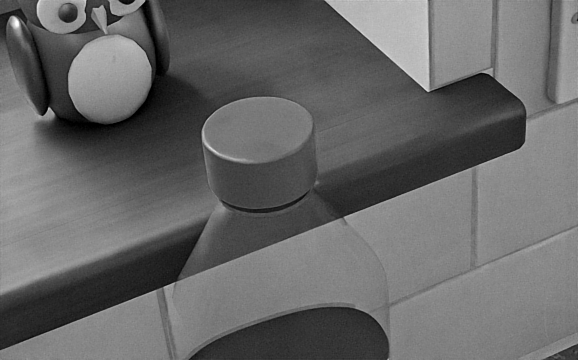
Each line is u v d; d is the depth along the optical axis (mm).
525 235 598
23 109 538
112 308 505
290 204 422
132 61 503
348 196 491
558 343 657
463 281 595
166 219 471
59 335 500
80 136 518
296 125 418
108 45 495
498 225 585
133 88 509
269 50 558
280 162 406
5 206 485
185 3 598
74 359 510
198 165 496
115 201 482
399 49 534
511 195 578
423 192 550
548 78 543
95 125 524
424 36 509
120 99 508
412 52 524
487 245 589
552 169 581
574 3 515
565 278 631
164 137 513
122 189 488
